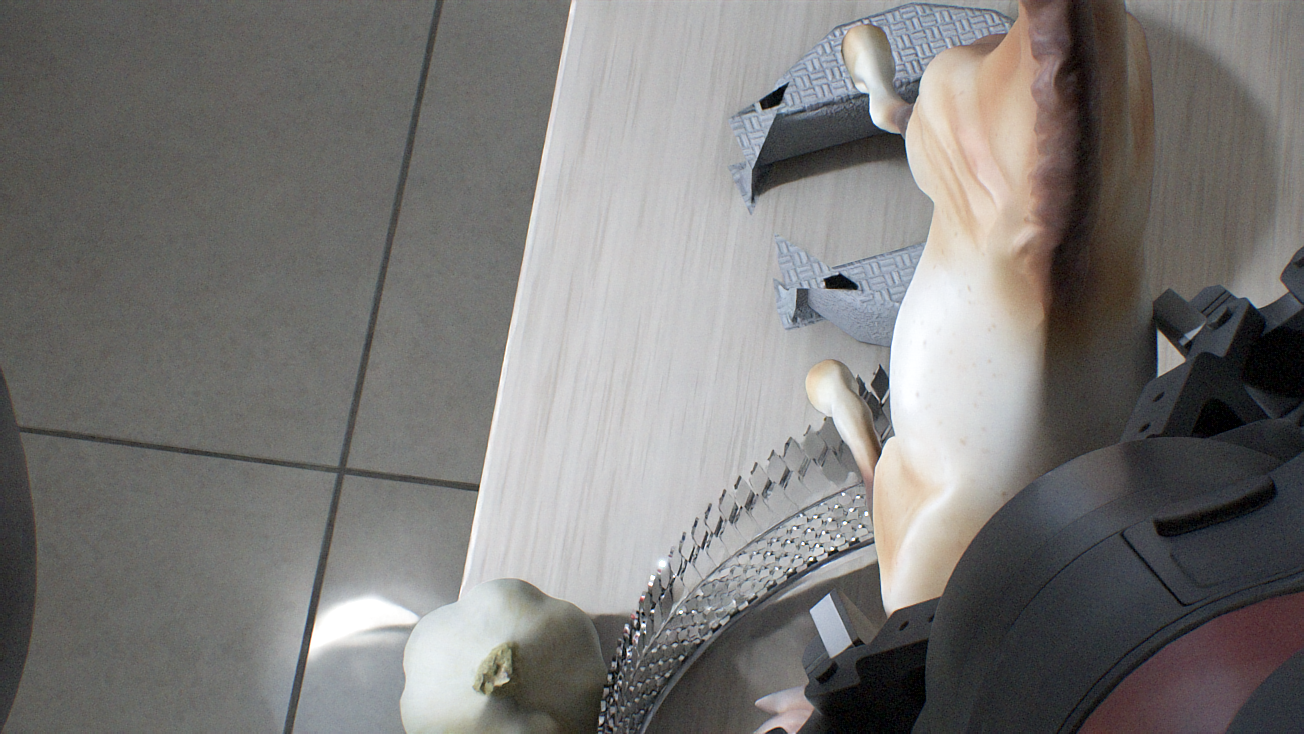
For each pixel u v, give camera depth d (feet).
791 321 2.760
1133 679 1.348
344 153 5.930
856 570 2.666
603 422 2.725
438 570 5.580
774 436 2.718
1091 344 1.980
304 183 5.904
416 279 5.819
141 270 5.831
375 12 6.057
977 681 1.568
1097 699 1.365
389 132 5.947
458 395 5.721
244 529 5.615
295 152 5.931
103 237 5.860
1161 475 1.607
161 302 5.803
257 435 5.691
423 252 5.842
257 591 5.566
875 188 2.817
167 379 5.738
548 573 2.667
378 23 6.047
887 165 2.827
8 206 5.889
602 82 2.865
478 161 5.920
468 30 6.039
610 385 2.739
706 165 2.828
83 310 5.798
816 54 2.784
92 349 5.765
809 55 2.786
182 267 5.833
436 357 5.753
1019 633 1.509
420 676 2.537
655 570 2.668
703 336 2.758
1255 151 2.830
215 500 5.639
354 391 5.726
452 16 6.052
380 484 5.649
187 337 5.773
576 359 2.750
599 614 2.652
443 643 2.529
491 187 5.897
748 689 2.623
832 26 2.887
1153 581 1.433
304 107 5.972
